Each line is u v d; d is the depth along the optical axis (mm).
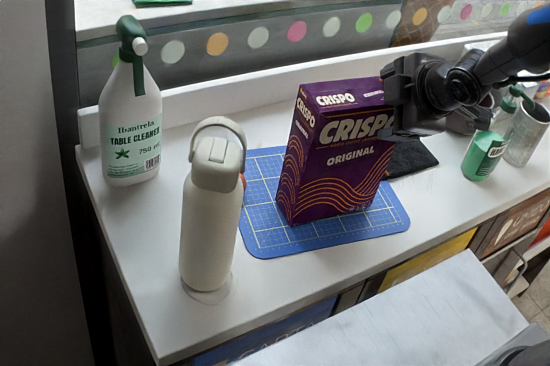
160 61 1326
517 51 482
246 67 1496
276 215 847
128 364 1007
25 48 725
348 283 809
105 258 911
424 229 892
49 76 778
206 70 1427
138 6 1242
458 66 570
